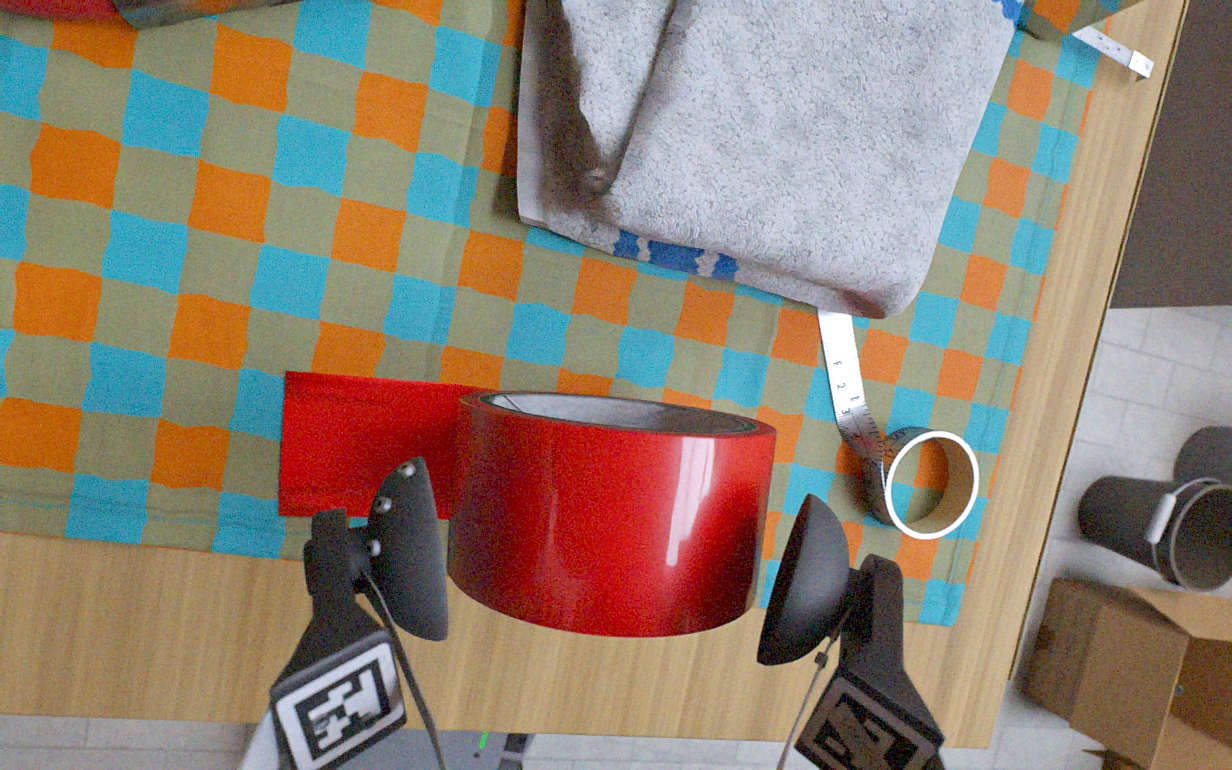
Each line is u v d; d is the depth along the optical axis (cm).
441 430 20.4
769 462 15.5
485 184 19.9
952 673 27.4
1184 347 129.7
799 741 12.1
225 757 91.8
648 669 23.6
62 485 18.0
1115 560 132.1
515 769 89.5
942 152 20.4
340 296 19.2
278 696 9.7
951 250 24.6
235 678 19.9
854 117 19.7
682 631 14.0
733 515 14.4
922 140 20.1
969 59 20.2
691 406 20.8
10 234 17.0
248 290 18.6
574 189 19.4
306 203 18.7
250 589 19.7
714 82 18.4
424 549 12.1
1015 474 26.9
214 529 19.1
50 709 18.7
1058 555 127.9
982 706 28.0
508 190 20.1
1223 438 127.1
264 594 19.9
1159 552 111.7
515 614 14.0
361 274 19.3
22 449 17.7
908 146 20.0
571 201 19.4
